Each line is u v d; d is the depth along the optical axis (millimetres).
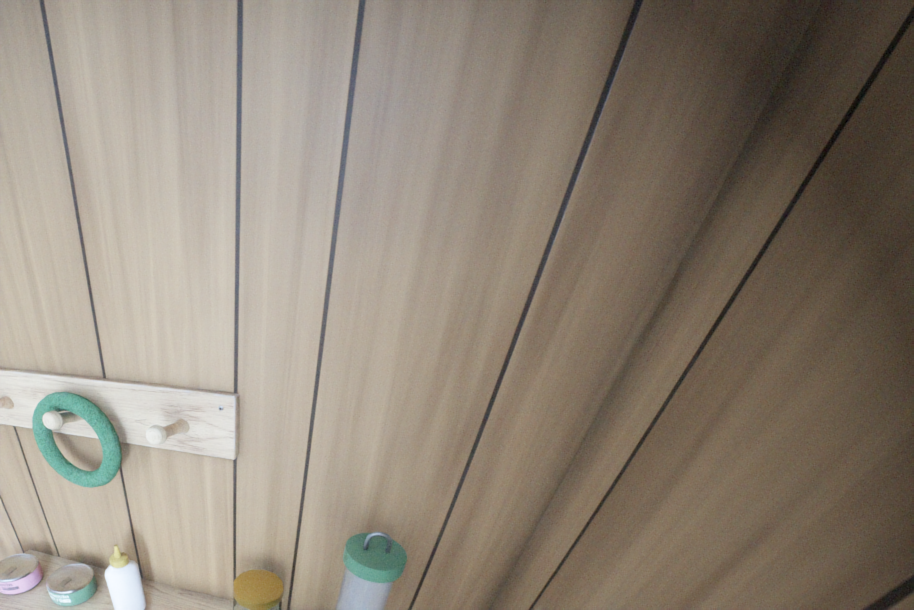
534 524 455
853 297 172
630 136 258
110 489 604
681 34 225
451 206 310
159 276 403
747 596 200
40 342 485
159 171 347
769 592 189
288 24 270
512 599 481
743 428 219
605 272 306
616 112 253
